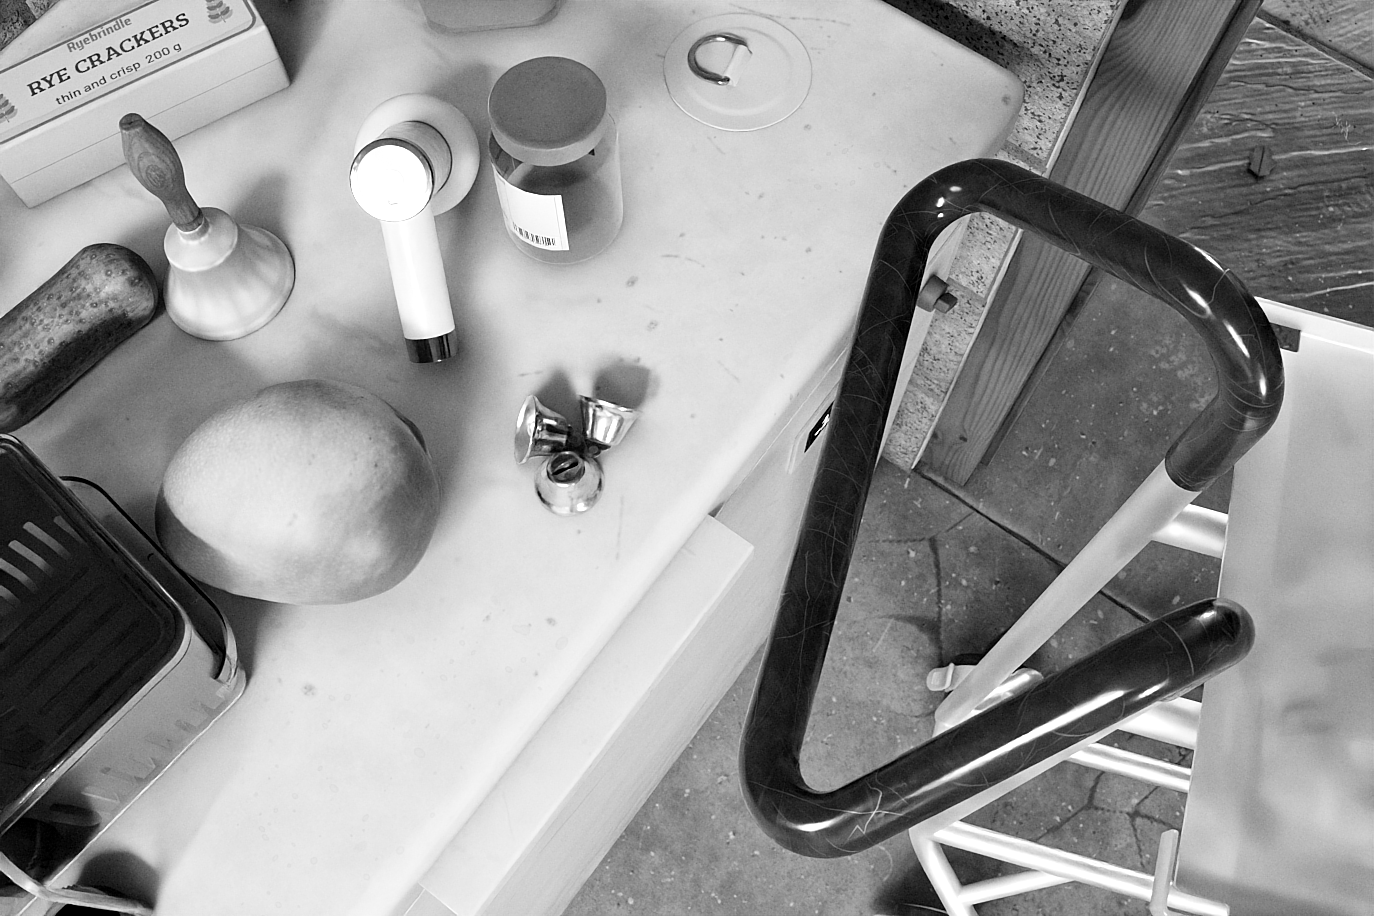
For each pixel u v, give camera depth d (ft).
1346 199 5.913
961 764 1.652
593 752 2.231
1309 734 1.977
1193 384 5.523
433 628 2.245
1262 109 6.113
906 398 4.830
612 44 2.752
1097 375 5.540
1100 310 5.668
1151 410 5.474
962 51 2.749
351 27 2.776
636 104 2.688
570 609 2.258
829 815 1.732
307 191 2.606
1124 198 3.333
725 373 2.439
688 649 3.331
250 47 2.554
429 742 2.166
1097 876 3.861
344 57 2.743
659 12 2.788
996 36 3.037
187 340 2.471
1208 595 5.149
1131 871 3.875
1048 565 5.199
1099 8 2.766
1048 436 5.426
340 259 2.541
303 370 2.444
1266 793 1.942
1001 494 5.325
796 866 4.740
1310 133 6.058
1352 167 5.984
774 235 2.559
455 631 2.242
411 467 2.069
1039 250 3.745
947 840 3.924
